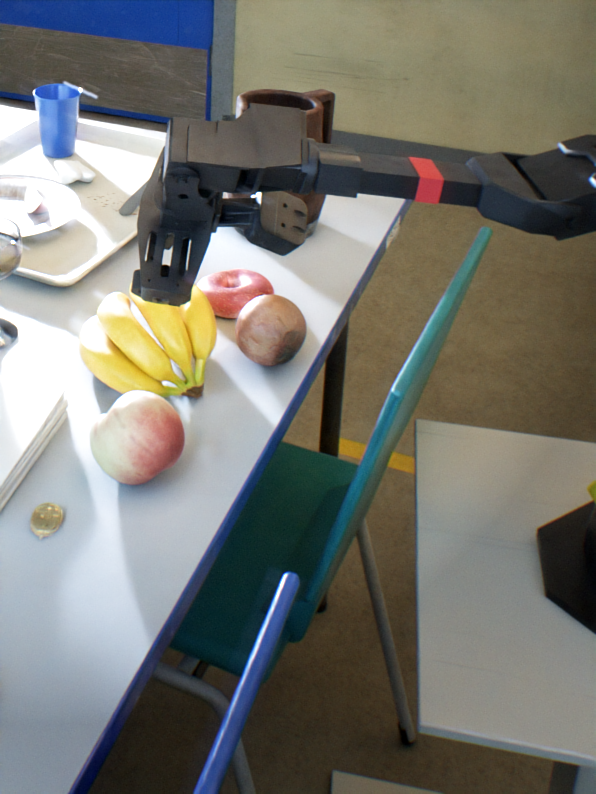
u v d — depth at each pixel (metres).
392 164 0.964
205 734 1.710
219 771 0.699
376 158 0.973
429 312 2.791
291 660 1.832
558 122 3.341
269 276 1.439
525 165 0.988
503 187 0.931
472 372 2.554
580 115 3.307
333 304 1.374
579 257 3.027
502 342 2.662
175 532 1.021
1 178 1.677
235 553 1.396
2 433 1.109
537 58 3.310
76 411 1.189
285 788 1.625
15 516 1.045
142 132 1.888
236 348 1.291
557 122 3.342
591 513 1.115
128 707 0.867
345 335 1.738
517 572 1.119
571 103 3.308
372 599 1.631
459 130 3.480
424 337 1.136
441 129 3.504
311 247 1.508
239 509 1.069
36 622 0.929
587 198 0.917
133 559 0.991
